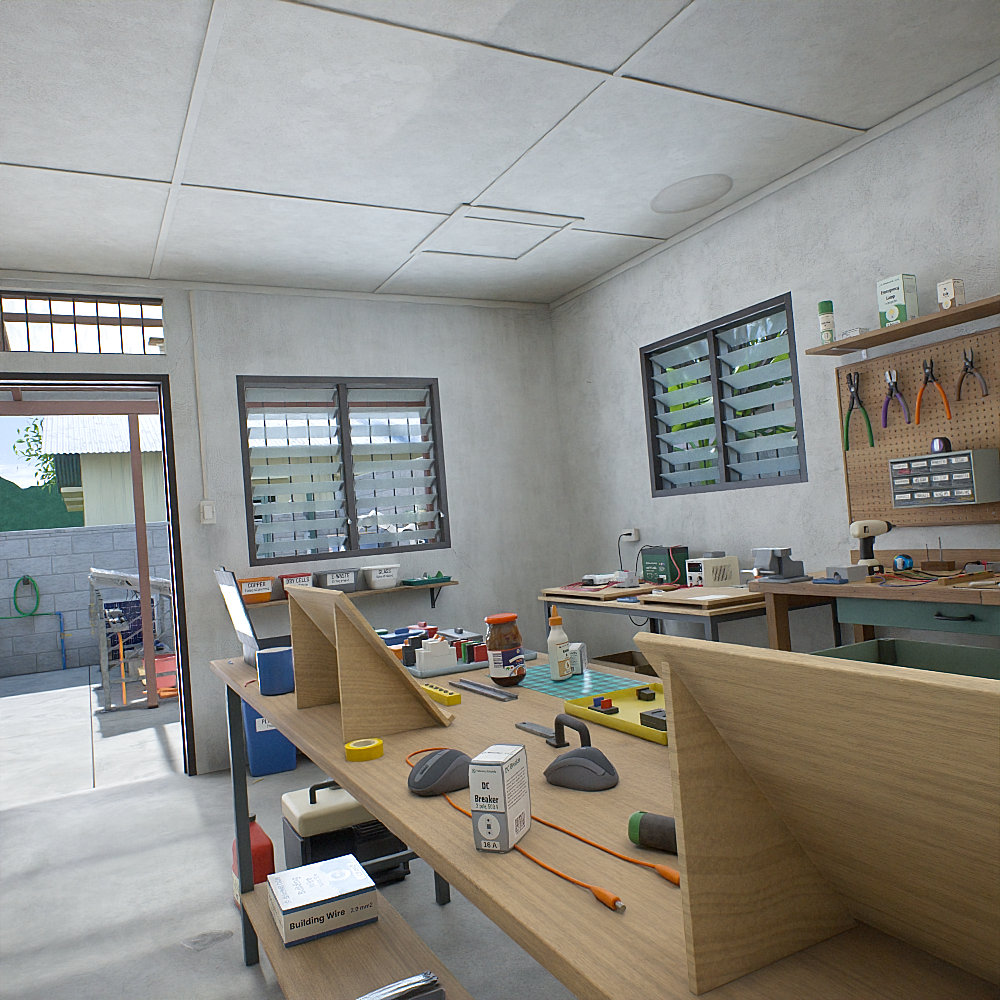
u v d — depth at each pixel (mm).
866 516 3262
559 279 4807
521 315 5247
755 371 3829
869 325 3224
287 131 2808
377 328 4788
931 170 2957
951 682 371
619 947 613
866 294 3228
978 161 2804
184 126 2710
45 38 2202
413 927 2396
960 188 2866
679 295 4214
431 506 7172
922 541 3076
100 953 2391
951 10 2410
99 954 2386
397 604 4740
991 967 517
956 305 2778
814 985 546
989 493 2740
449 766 1000
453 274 4550
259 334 4468
